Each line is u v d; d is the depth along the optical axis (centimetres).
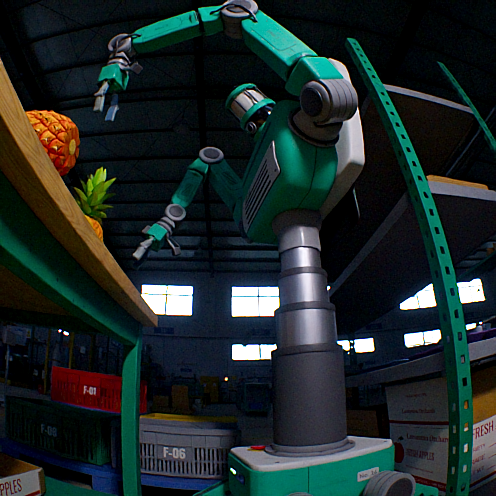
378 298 149.9
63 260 45.2
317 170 69.2
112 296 68.2
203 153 125.6
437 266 61.8
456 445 43.6
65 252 46.0
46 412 111.1
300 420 54.8
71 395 158.9
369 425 104.4
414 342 1974.5
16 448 94.0
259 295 2094.6
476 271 231.2
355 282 126.8
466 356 51.5
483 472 47.1
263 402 754.7
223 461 109.8
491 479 45.5
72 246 45.6
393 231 88.3
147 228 101.2
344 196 81.8
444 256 61.9
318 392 56.7
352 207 76.8
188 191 114.3
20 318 86.1
